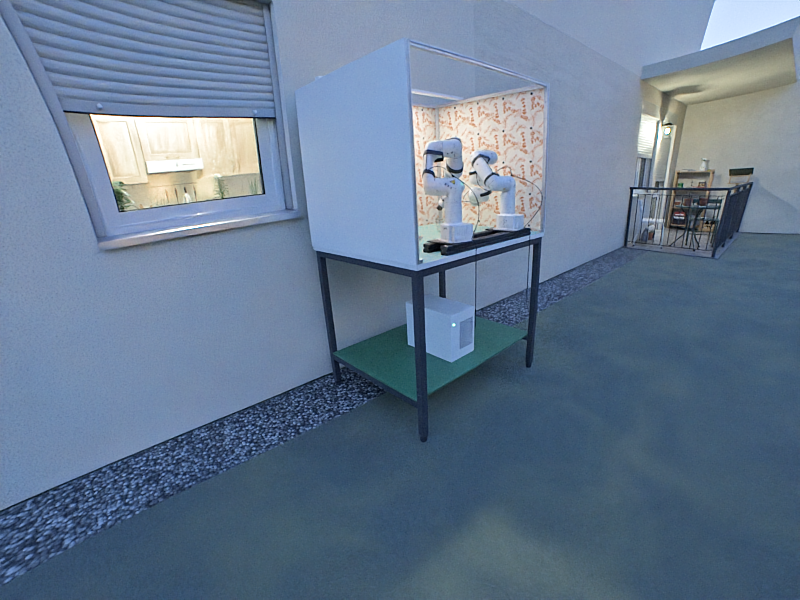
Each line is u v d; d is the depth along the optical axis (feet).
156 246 5.286
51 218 4.387
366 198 5.102
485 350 7.096
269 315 6.858
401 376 6.367
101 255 4.829
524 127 6.529
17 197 4.161
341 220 5.727
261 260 6.498
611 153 15.823
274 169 6.574
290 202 6.749
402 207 4.611
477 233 6.161
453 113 7.604
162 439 5.977
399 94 4.080
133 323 5.307
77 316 4.799
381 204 4.898
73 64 4.351
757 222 22.109
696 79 16.840
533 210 6.930
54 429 4.911
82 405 5.070
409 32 7.291
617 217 18.048
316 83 5.214
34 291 4.442
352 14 6.376
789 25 13.008
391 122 4.313
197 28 5.054
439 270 5.125
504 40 9.304
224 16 5.244
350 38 6.480
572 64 11.906
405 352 7.223
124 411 5.476
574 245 15.050
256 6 5.499
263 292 6.670
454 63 8.332
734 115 21.590
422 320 5.128
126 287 5.135
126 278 5.108
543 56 10.658
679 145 23.991
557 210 13.350
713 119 22.331
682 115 22.847
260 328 6.795
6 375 4.463
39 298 4.488
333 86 4.935
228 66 5.457
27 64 4.103
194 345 6.030
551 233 13.409
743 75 16.924
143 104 4.874
